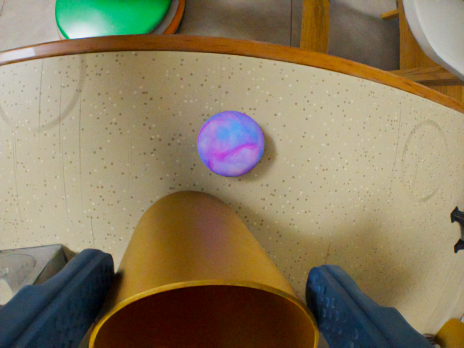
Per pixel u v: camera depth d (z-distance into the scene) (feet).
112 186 0.552
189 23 2.652
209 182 0.579
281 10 2.731
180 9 2.342
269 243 0.637
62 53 0.465
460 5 0.547
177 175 0.566
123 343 0.323
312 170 0.606
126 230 0.580
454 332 0.860
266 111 0.558
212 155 0.462
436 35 0.569
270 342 0.355
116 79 0.498
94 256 0.278
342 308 0.219
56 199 0.539
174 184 0.570
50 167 0.520
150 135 0.538
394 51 3.028
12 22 2.241
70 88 0.487
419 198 0.685
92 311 0.235
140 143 0.539
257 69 0.533
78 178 0.536
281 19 2.762
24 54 0.445
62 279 0.211
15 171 0.507
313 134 0.585
